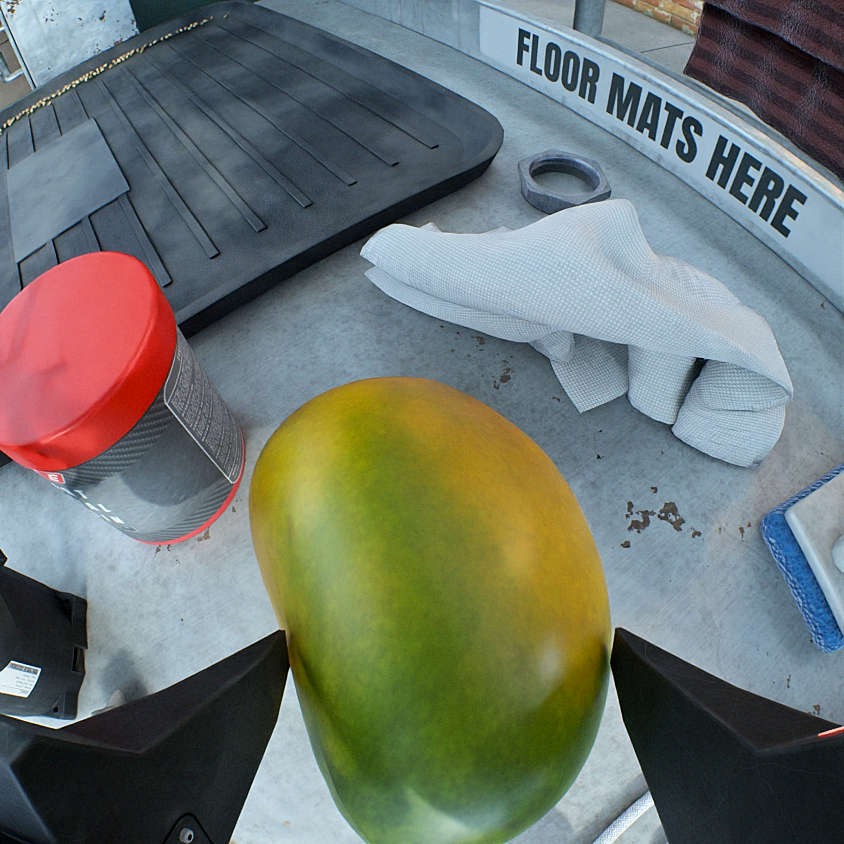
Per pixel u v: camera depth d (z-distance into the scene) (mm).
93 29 462
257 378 247
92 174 344
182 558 205
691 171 301
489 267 195
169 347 153
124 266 156
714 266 274
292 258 258
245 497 218
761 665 171
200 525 203
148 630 189
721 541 198
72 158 363
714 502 207
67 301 150
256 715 95
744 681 169
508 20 346
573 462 220
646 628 184
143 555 205
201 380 183
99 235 306
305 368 249
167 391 156
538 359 246
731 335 188
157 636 188
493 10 351
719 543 198
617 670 108
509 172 318
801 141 473
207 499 197
